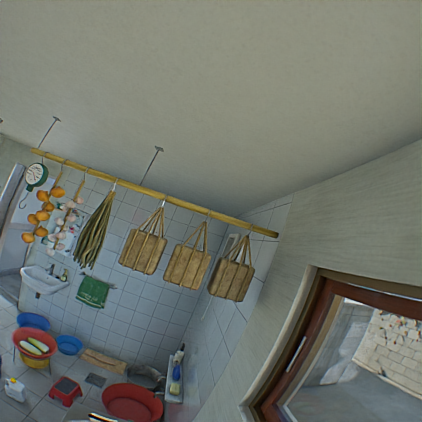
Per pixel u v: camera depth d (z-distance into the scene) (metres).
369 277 0.339
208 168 0.929
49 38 0.278
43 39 0.278
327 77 0.272
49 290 1.496
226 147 0.668
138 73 0.403
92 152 1.314
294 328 0.510
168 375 1.120
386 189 0.362
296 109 0.382
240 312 0.854
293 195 0.866
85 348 1.686
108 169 1.777
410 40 0.125
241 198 1.270
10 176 1.931
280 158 0.617
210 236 2.165
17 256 2.389
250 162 0.723
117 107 0.593
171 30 0.263
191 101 0.471
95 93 0.528
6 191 1.932
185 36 0.273
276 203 1.039
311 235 0.603
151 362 1.798
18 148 2.003
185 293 2.018
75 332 1.735
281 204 0.965
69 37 0.284
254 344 0.596
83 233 0.725
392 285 0.290
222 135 0.598
